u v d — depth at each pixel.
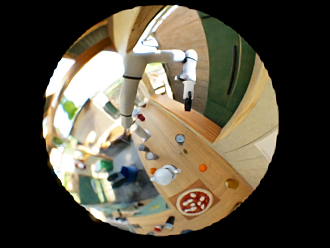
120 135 1.566
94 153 1.041
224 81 0.138
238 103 0.128
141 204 0.509
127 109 0.300
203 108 1.086
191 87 0.256
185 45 0.426
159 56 0.181
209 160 0.324
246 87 0.068
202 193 0.177
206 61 0.436
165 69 1.039
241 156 0.109
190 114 0.414
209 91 0.235
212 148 0.327
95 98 2.149
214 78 0.168
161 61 0.209
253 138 0.056
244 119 0.081
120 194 0.749
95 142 2.771
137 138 0.704
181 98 1.518
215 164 0.283
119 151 1.757
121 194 0.752
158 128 0.690
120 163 1.444
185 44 0.412
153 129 0.706
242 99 0.097
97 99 2.315
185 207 0.138
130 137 1.984
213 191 0.157
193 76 0.243
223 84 0.150
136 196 0.721
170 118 0.710
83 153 0.828
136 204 0.509
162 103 0.612
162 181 0.216
